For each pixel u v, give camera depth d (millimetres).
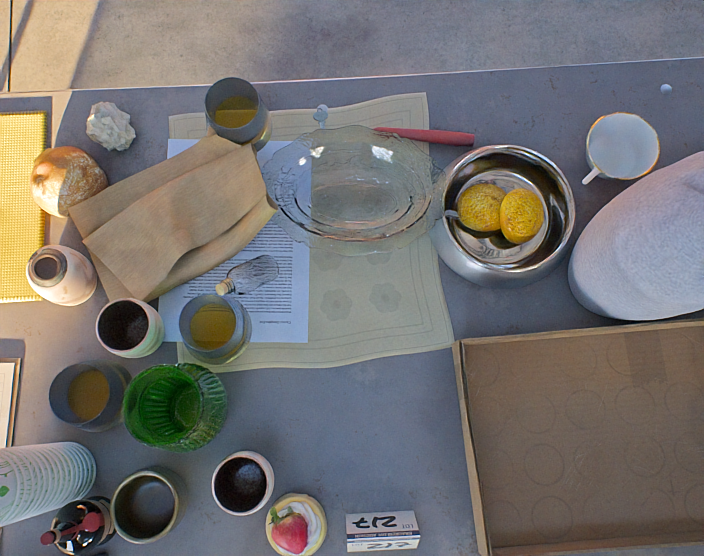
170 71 1858
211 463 944
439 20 1886
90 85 1850
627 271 811
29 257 996
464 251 945
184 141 1034
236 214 973
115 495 868
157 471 877
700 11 1888
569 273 977
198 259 972
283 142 1033
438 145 1033
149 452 947
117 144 994
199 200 998
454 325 980
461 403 932
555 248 960
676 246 777
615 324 980
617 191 1018
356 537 874
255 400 960
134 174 1024
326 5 1895
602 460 940
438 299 987
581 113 1042
